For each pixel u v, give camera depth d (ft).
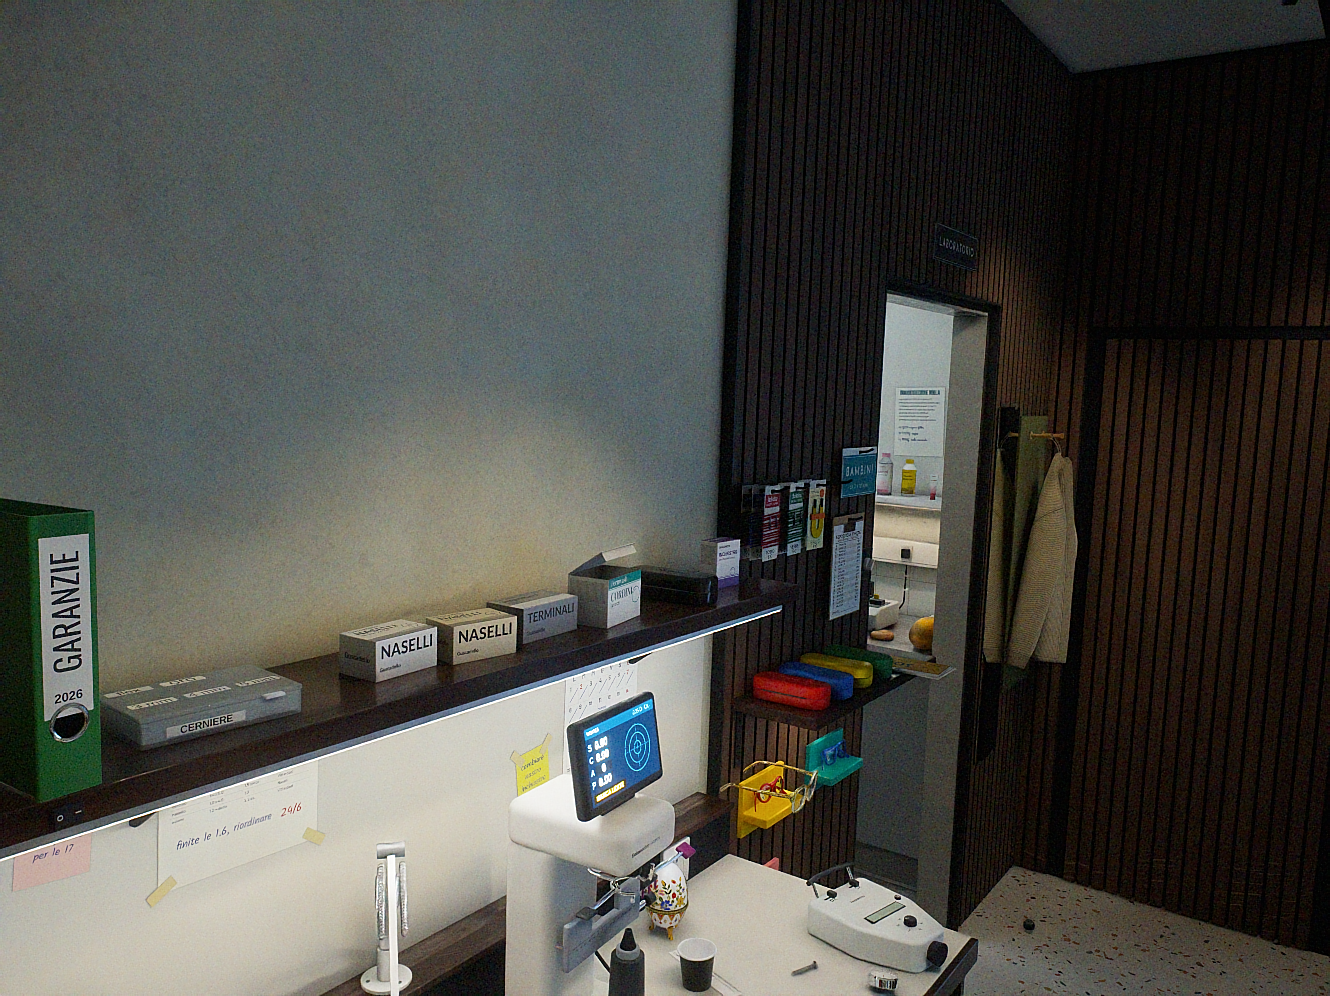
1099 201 12.160
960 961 5.597
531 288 5.207
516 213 5.073
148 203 3.607
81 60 3.387
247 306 3.949
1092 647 12.497
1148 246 11.827
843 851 8.804
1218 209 11.391
